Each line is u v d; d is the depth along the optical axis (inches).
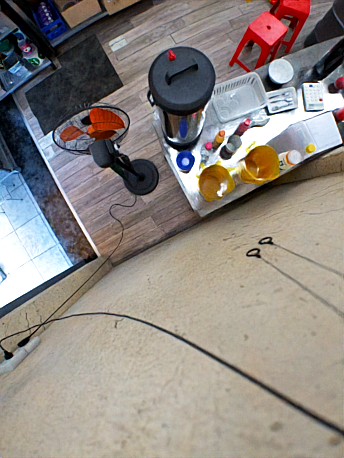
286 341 10.09
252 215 42.33
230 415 7.92
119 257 78.91
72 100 70.22
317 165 43.40
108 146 35.66
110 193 75.31
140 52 67.45
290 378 8.15
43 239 78.42
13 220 77.53
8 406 16.25
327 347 8.53
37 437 11.11
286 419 6.69
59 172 74.44
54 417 12.53
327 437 5.43
